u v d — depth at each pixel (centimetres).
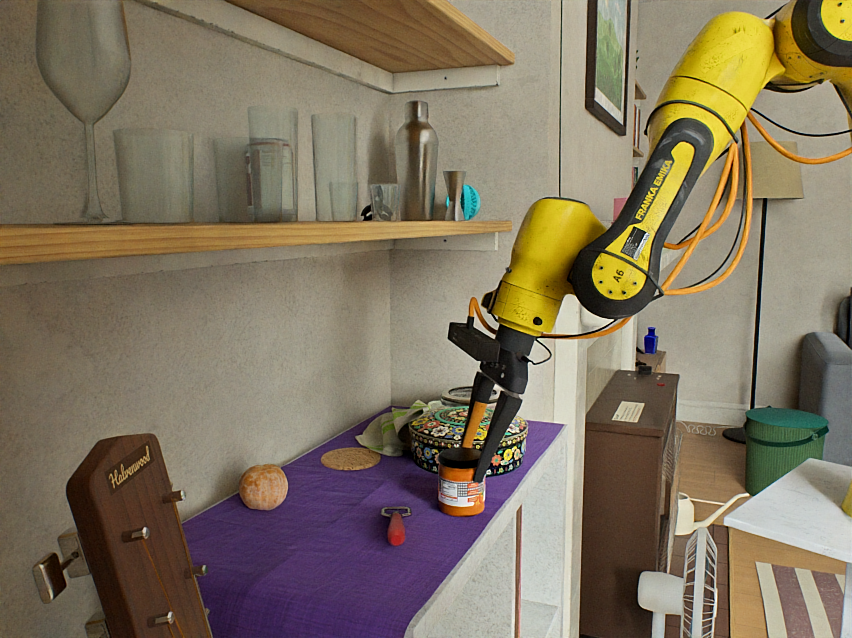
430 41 123.7
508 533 107.0
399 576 81.4
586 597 188.4
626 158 253.5
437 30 116.5
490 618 109.9
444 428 114.0
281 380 121.3
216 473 106.6
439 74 146.6
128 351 89.4
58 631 81.8
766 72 90.0
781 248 388.4
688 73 89.1
